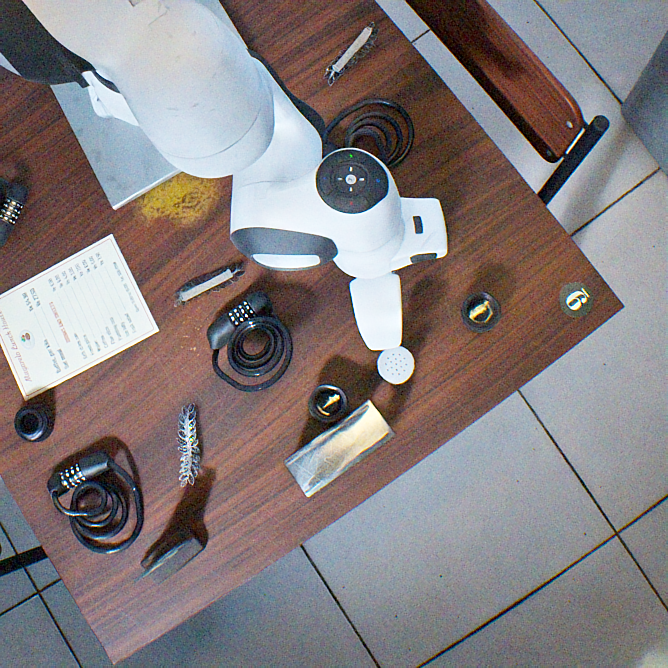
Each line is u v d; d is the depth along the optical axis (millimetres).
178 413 1327
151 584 1274
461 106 1333
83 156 1462
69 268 1420
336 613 1873
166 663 1931
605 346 1870
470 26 1348
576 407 1855
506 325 1243
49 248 1438
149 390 1345
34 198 1465
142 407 1342
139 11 787
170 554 1197
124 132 1439
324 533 1922
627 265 1899
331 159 1005
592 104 2001
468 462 1885
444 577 1837
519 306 1244
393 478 1230
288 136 1071
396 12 2169
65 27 775
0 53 791
